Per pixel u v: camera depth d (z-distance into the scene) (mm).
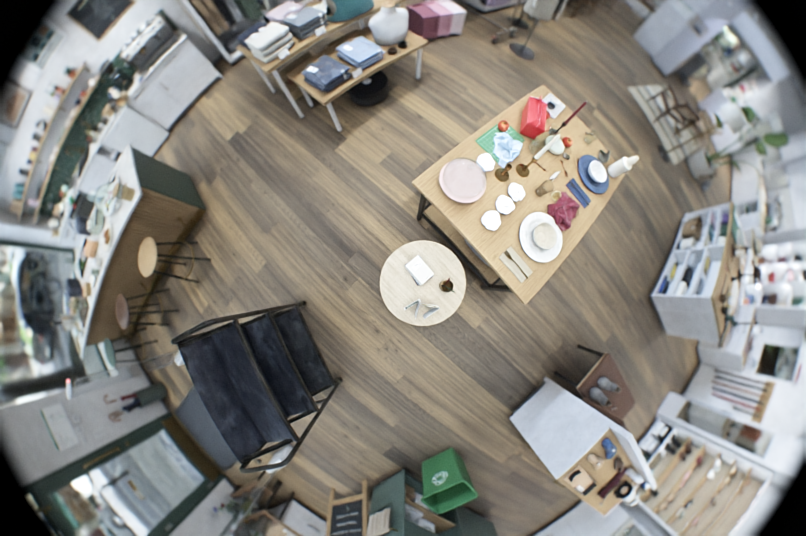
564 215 1132
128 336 1709
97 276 1022
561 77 2041
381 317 1925
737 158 1792
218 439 1857
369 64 1483
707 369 1622
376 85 1845
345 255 1947
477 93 2017
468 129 1996
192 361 864
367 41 1417
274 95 2026
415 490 1749
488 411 1886
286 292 1935
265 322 1313
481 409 1887
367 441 1875
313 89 1502
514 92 2021
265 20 1917
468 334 1918
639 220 1961
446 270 1490
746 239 1479
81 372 1845
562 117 1222
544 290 1931
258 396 980
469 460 1861
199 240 1958
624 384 1444
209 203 1974
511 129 1213
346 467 1859
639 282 1931
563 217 1131
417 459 1865
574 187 1189
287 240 1954
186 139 2016
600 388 1447
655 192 1978
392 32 1378
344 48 1407
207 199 1976
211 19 1233
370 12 1290
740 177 1684
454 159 1205
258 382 969
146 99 1350
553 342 1911
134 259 1440
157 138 1865
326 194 1970
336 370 1906
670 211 1969
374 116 2003
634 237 1952
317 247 1950
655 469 1375
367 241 1951
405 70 2031
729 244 1026
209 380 906
